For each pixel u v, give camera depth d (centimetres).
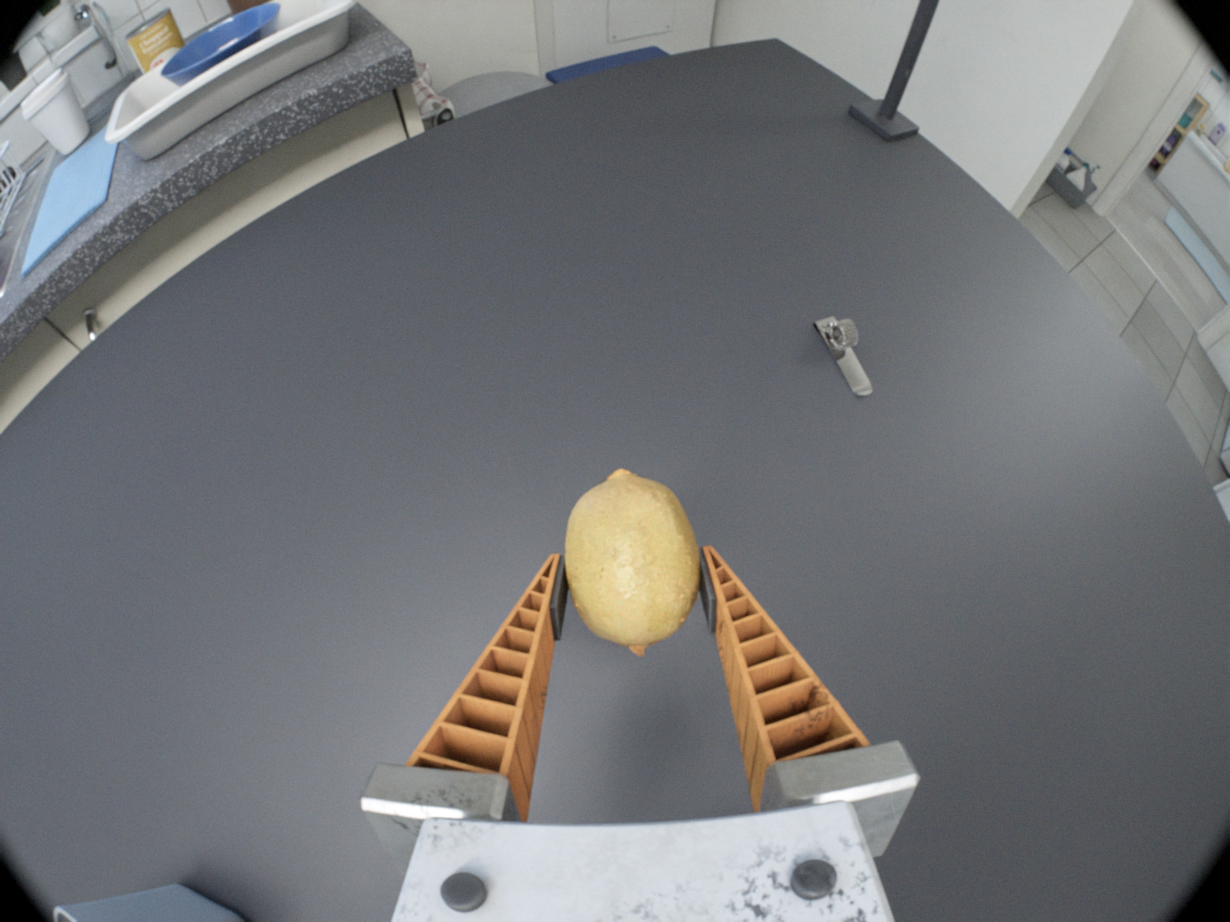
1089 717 24.4
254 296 36.5
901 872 21.9
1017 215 81.9
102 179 35.9
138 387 33.5
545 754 25.2
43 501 29.4
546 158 41.8
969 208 41.8
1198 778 20.5
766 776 8.3
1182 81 91.6
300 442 31.6
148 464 30.9
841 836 5.8
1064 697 25.2
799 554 29.3
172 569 28.1
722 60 50.1
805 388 33.3
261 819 22.5
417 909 5.1
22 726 21.8
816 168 42.3
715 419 32.4
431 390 33.0
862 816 7.5
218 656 26.2
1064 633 26.8
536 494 30.5
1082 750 23.6
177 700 24.8
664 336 34.6
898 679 26.4
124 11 40.8
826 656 27.1
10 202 36.7
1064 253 159.3
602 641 27.5
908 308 36.3
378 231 38.6
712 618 15.3
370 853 22.5
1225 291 169.1
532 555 29.2
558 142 42.8
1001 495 30.6
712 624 15.3
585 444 31.7
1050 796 22.6
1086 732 24.0
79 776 21.4
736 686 12.1
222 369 33.9
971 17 56.8
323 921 20.3
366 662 26.7
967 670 26.4
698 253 37.5
